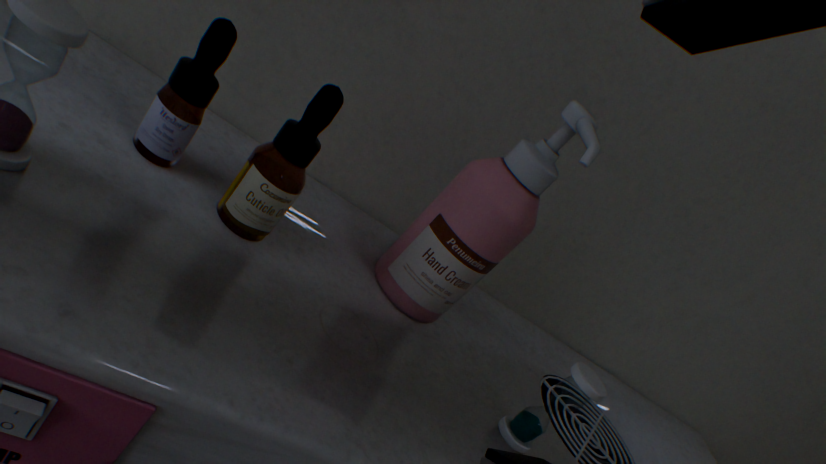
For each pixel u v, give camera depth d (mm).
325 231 445
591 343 662
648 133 495
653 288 615
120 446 282
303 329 356
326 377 344
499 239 408
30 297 247
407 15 415
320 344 359
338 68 434
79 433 273
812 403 785
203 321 305
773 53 460
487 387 469
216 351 298
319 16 409
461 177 408
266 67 429
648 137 497
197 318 303
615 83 463
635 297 621
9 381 245
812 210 567
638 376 710
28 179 284
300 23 411
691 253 588
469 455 394
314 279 397
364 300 423
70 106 336
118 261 291
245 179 349
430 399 403
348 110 456
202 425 282
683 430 752
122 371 257
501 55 440
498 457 119
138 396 264
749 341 687
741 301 641
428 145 482
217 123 434
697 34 109
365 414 347
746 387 747
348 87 444
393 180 500
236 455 301
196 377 280
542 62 446
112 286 279
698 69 462
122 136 351
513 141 487
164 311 291
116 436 277
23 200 274
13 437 270
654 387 727
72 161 311
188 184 366
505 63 444
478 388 458
